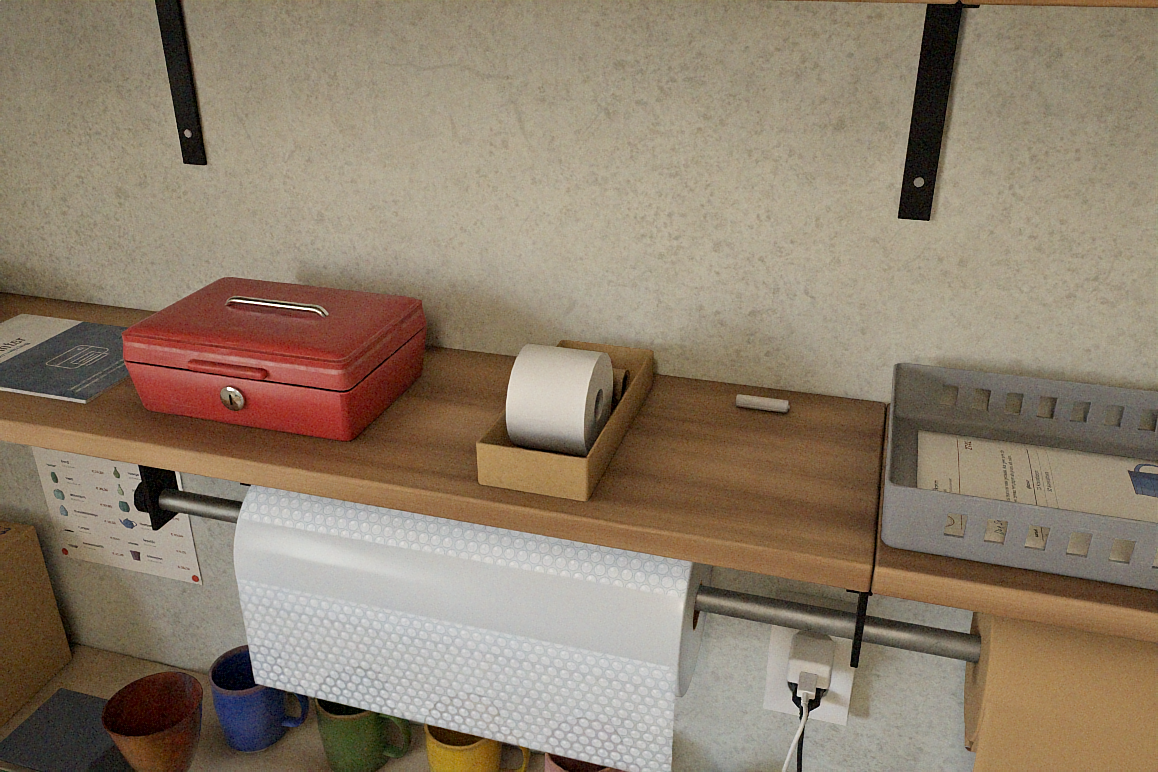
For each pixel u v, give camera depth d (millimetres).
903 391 814
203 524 1176
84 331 999
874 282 819
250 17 887
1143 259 751
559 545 809
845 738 1023
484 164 879
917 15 728
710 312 873
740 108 793
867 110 765
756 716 1047
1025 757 725
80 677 1278
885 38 741
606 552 799
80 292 1083
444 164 890
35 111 1000
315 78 893
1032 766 726
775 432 807
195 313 838
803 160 795
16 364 929
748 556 669
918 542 652
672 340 895
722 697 1050
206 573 1211
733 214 830
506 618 812
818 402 855
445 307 952
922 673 963
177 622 1265
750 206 823
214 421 830
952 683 957
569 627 797
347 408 777
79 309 1062
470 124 867
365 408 803
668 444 791
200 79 929
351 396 773
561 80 827
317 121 910
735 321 869
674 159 826
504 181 880
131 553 1234
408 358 864
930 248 794
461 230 913
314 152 925
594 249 881
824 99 771
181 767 975
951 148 759
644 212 853
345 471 756
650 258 869
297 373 773
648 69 802
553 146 853
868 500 715
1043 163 744
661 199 844
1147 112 710
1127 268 757
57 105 989
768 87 780
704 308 873
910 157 764
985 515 628
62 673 1285
